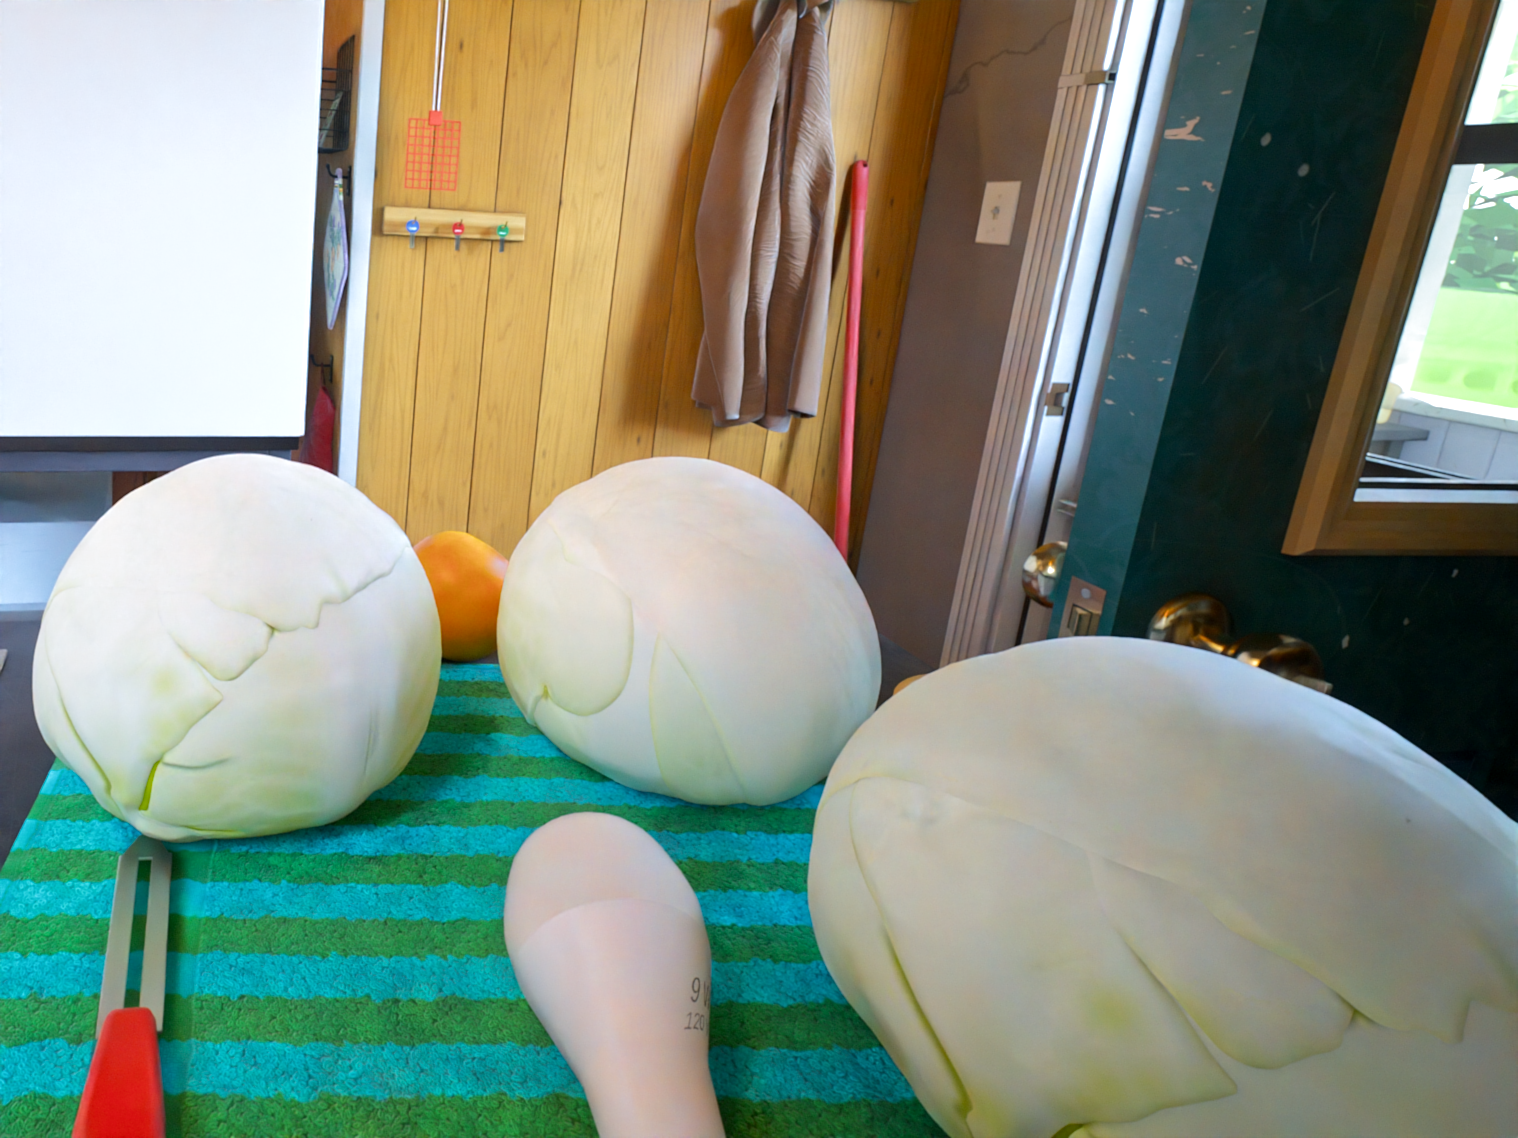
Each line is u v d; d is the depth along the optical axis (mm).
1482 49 559
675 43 1626
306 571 317
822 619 341
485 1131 235
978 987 207
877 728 269
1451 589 658
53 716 320
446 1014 269
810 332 1581
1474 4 546
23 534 1952
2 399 1214
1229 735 210
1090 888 200
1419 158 565
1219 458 605
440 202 1613
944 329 1732
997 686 246
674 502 367
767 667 328
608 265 1693
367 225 1582
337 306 1586
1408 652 665
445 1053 256
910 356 1812
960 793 229
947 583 1715
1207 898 189
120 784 300
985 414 1640
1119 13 1408
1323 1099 173
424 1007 271
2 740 394
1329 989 177
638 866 254
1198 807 200
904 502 1820
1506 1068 169
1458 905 182
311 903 308
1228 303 580
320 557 323
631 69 1622
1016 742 227
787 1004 279
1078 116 1459
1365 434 605
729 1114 244
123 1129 217
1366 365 591
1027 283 1545
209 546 316
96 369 1231
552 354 1712
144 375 1246
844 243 1769
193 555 314
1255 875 189
